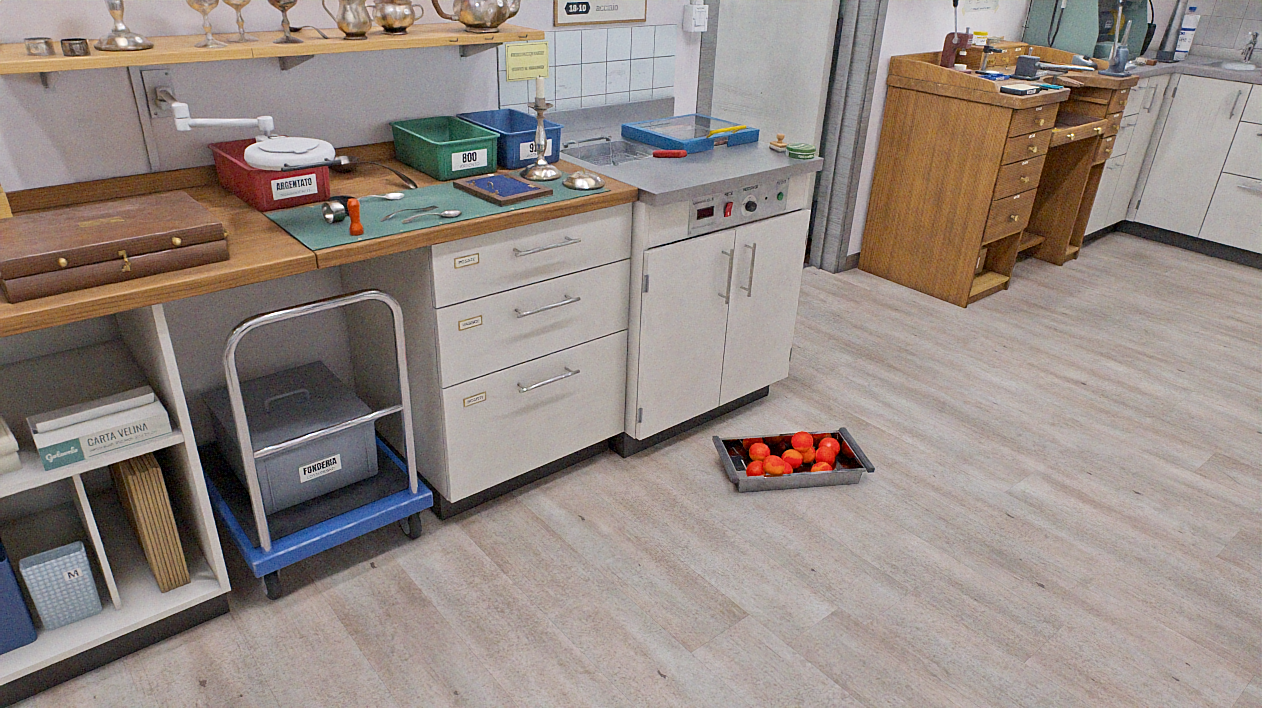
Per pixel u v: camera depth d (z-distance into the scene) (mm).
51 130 1831
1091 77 3787
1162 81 4213
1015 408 2916
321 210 1897
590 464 2532
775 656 1893
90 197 1900
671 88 2901
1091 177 4106
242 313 2250
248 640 1882
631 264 2266
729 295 2485
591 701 1767
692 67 2938
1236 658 1933
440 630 1928
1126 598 2097
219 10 1949
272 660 1835
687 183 2202
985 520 2355
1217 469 2622
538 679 1813
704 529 2279
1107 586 2133
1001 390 3027
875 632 1967
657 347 2363
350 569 2095
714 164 2384
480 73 2431
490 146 2183
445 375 2010
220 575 1849
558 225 2058
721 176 2274
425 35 2051
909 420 2821
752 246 2464
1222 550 2274
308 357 2421
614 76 2728
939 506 2406
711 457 2587
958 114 3453
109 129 1899
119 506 2098
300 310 1710
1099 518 2381
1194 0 4543
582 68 2638
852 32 3541
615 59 2706
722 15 4000
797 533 2278
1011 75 3657
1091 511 2409
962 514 2376
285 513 2016
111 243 1479
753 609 2020
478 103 2463
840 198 3834
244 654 1847
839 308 3629
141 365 1885
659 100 2863
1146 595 2108
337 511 2029
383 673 1814
